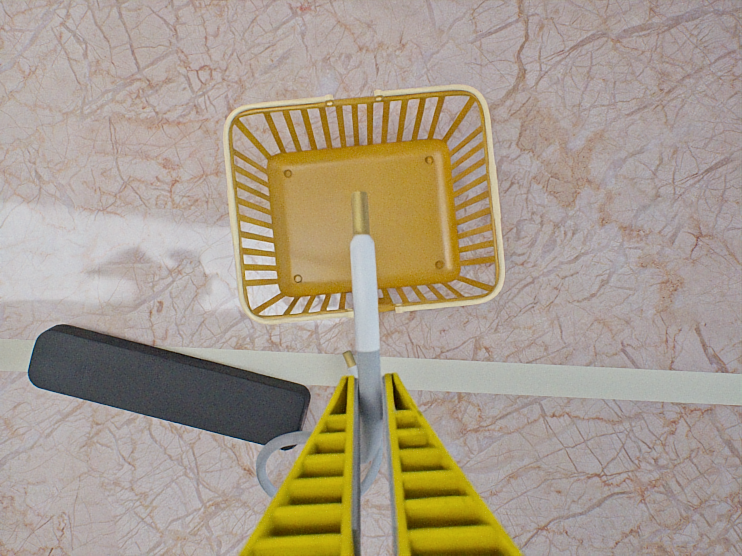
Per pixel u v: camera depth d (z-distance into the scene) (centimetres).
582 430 39.4
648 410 39.4
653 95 39.5
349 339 39.2
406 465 12.5
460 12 39.4
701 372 39.5
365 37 39.3
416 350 39.3
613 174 39.5
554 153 39.4
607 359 39.4
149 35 39.2
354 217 15.0
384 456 39.2
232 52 39.2
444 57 39.4
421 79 39.3
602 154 39.5
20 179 39.0
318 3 39.3
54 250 39.0
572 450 39.4
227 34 39.2
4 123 39.0
